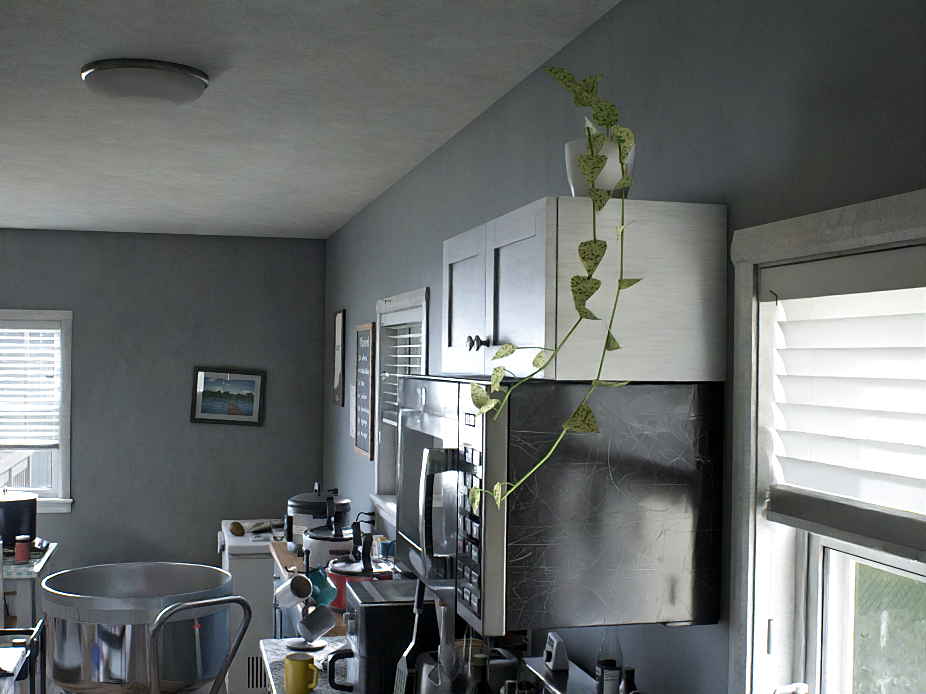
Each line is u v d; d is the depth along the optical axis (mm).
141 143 4116
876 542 1511
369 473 5577
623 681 2143
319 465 7406
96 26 2637
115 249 7096
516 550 1832
